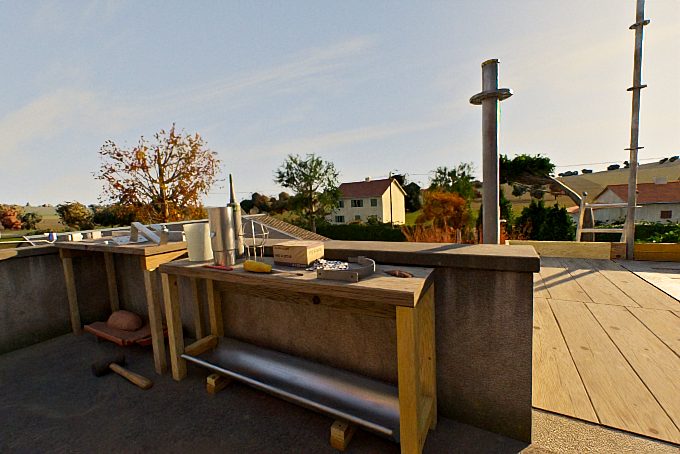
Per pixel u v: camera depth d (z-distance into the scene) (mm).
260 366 1095
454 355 827
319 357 1073
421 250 860
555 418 839
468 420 828
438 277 826
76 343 1486
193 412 939
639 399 890
